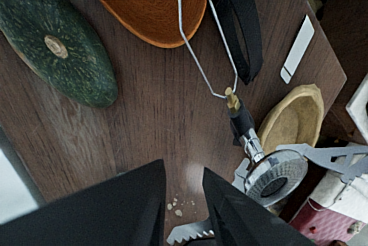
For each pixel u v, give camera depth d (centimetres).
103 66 13.0
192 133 22.0
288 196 148.6
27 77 13.9
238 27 16.5
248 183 9.0
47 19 10.4
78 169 20.0
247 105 22.1
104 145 19.3
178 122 20.4
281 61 19.9
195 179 27.3
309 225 123.9
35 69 11.8
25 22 10.1
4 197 16.9
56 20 10.6
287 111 24.2
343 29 56.4
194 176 26.8
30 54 11.0
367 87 50.3
